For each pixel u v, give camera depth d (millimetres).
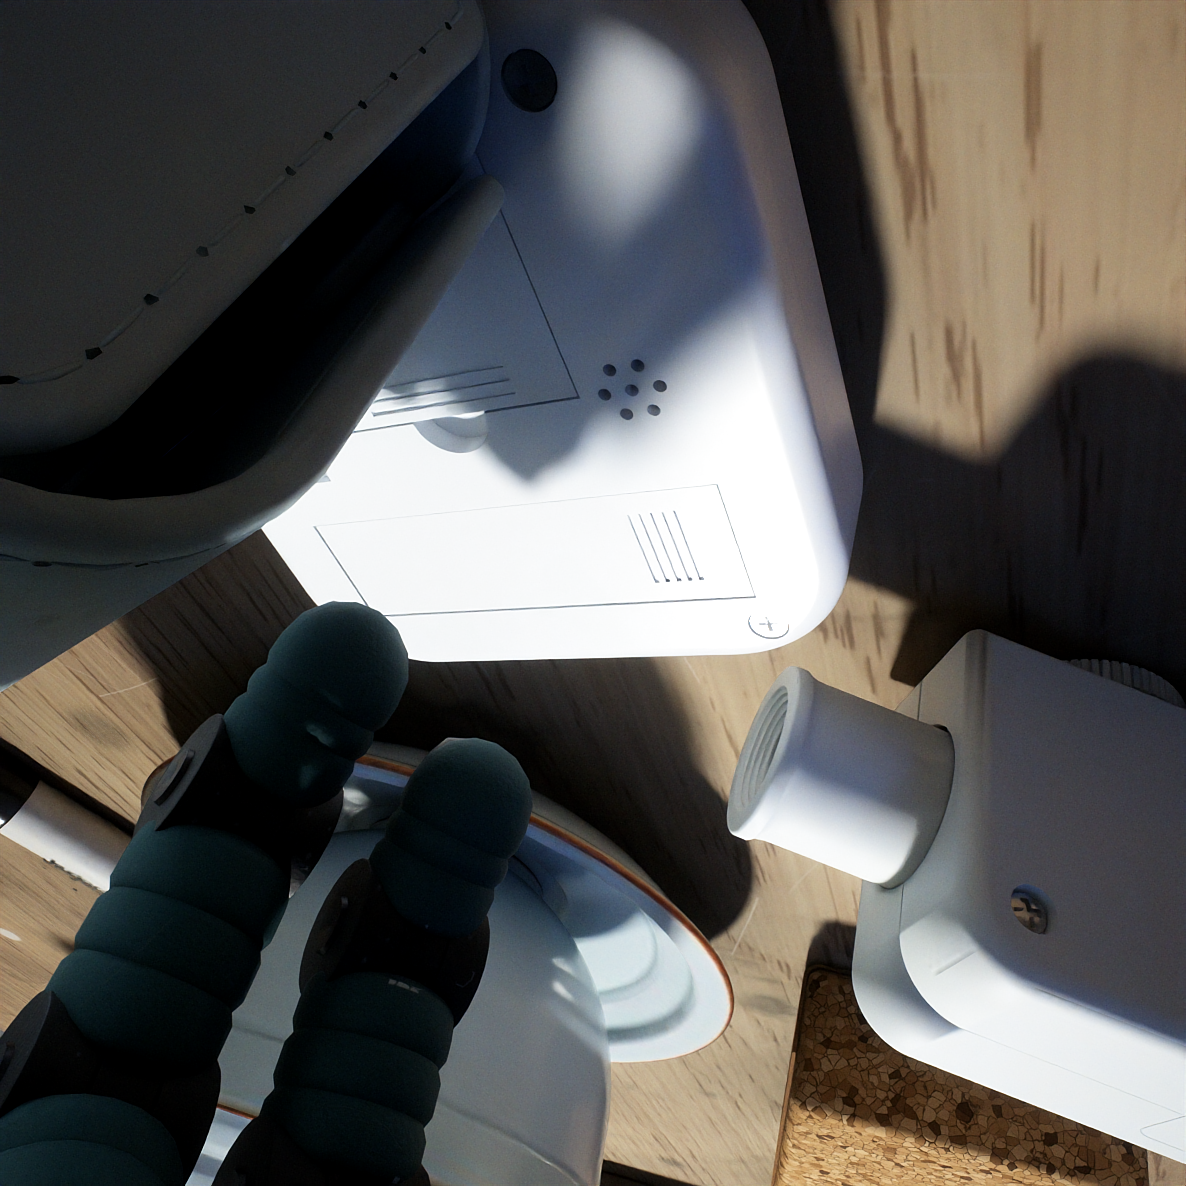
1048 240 89
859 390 105
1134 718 113
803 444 86
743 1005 234
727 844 182
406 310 55
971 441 106
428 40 58
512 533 103
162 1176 65
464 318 86
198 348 94
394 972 82
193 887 75
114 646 193
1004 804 102
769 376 81
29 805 246
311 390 52
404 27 57
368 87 53
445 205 71
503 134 74
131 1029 69
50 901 336
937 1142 181
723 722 155
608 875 161
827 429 90
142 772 234
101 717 218
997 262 91
